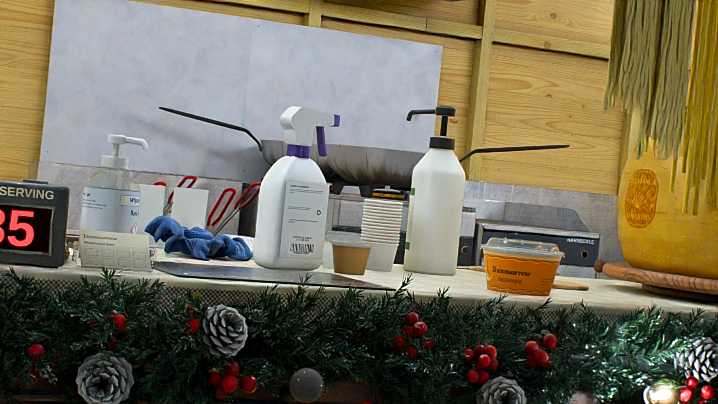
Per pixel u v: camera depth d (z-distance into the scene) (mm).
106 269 1653
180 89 4402
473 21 4856
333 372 1796
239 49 4472
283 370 1769
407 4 4753
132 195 1937
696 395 2010
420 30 4748
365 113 4658
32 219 1796
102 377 1634
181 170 4417
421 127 4744
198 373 1736
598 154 5089
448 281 2299
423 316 1861
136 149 4356
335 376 1864
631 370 2009
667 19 2184
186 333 1729
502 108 4920
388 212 2372
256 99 4504
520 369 1938
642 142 2218
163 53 4374
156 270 1935
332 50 4599
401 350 1829
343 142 4633
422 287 2110
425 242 2425
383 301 1882
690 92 2252
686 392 1979
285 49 4534
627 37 2155
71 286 1774
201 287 1843
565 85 5018
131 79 4338
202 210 2443
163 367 1679
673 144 2199
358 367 1806
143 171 4336
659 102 2184
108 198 1922
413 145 4735
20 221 1792
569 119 5032
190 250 2227
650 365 2026
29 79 4263
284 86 4539
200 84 4427
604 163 5101
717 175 2236
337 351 1799
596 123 5078
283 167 2174
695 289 2339
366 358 1843
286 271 2112
